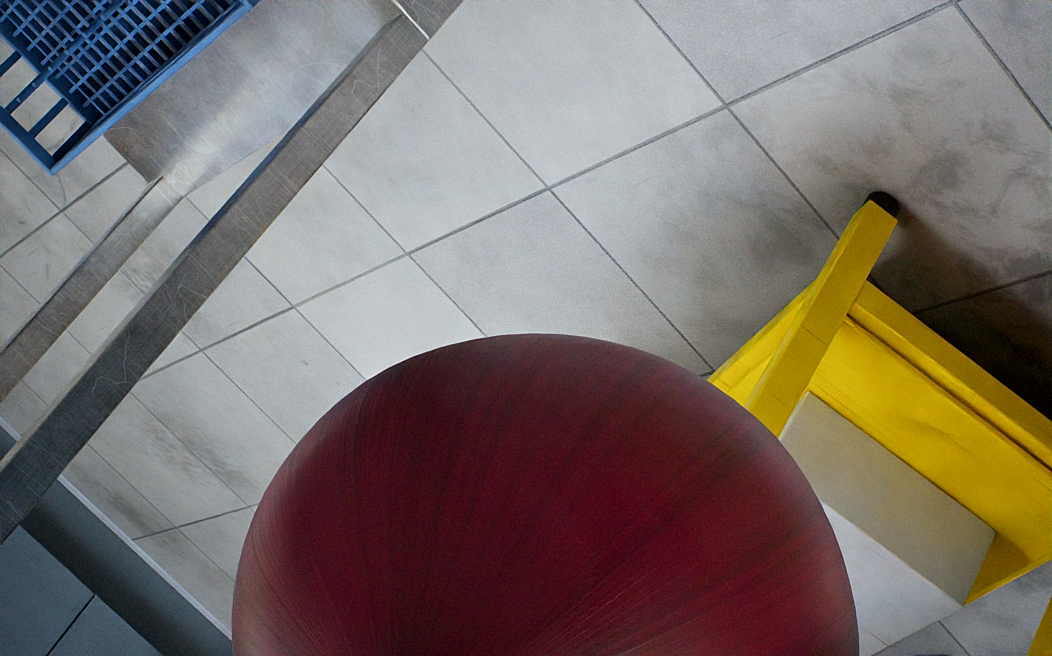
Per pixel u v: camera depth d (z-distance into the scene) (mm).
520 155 1972
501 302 2195
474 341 205
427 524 179
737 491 185
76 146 1842
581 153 1917
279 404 2688
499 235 2098
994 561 1801
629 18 1735
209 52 1775
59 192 2570
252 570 194
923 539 1724
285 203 1466
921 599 1732
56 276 2769
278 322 2511
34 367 3066
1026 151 1595
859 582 1766
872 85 1635
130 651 3295
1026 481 1684
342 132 1515
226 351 2654
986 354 1815
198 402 2827
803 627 184
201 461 2983
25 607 3194
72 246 2669
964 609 2161
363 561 180
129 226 1952
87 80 1905
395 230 2200
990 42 1528
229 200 1463
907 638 2272
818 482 1709
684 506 181
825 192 1769
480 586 174
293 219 2300
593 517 178
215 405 2803
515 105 1915
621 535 178
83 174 2496
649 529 178
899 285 1809
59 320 1877
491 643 171
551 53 1828
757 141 1766
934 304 1803
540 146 1943
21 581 3201
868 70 1625
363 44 1643
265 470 2879
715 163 1821
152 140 1948
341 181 2184
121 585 3383
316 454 194
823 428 1739
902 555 1707
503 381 191
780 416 1560
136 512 3299
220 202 2362
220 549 3216
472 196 2070
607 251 2016
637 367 196
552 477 180
